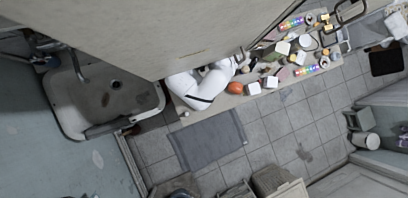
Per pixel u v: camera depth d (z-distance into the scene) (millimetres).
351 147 2488
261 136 2135
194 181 1891
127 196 1410
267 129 2157
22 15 134
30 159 783
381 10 1596
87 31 183
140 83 1238
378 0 595
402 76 2780
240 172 2057
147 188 1797
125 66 338
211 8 230
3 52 830
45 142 887
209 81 625
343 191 2026
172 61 426
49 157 876
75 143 1082
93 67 1065
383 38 1664
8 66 850
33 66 996
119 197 1303
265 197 1563
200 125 1940
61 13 146
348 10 581
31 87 930
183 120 1074
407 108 1914
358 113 2218
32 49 724
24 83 899
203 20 258
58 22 155
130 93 1220
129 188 1484
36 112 902
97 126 1079
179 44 323
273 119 2181
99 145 1309
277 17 375
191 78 650
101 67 1101
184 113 1037
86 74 1113
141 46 271
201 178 1939
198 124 1935
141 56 315
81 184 1006
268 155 2154
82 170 1054
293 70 1281
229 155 2027
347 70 2498
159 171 1830
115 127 1038
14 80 852
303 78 1302
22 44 822
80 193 975
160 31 243
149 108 1221
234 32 371
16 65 894
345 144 2462
